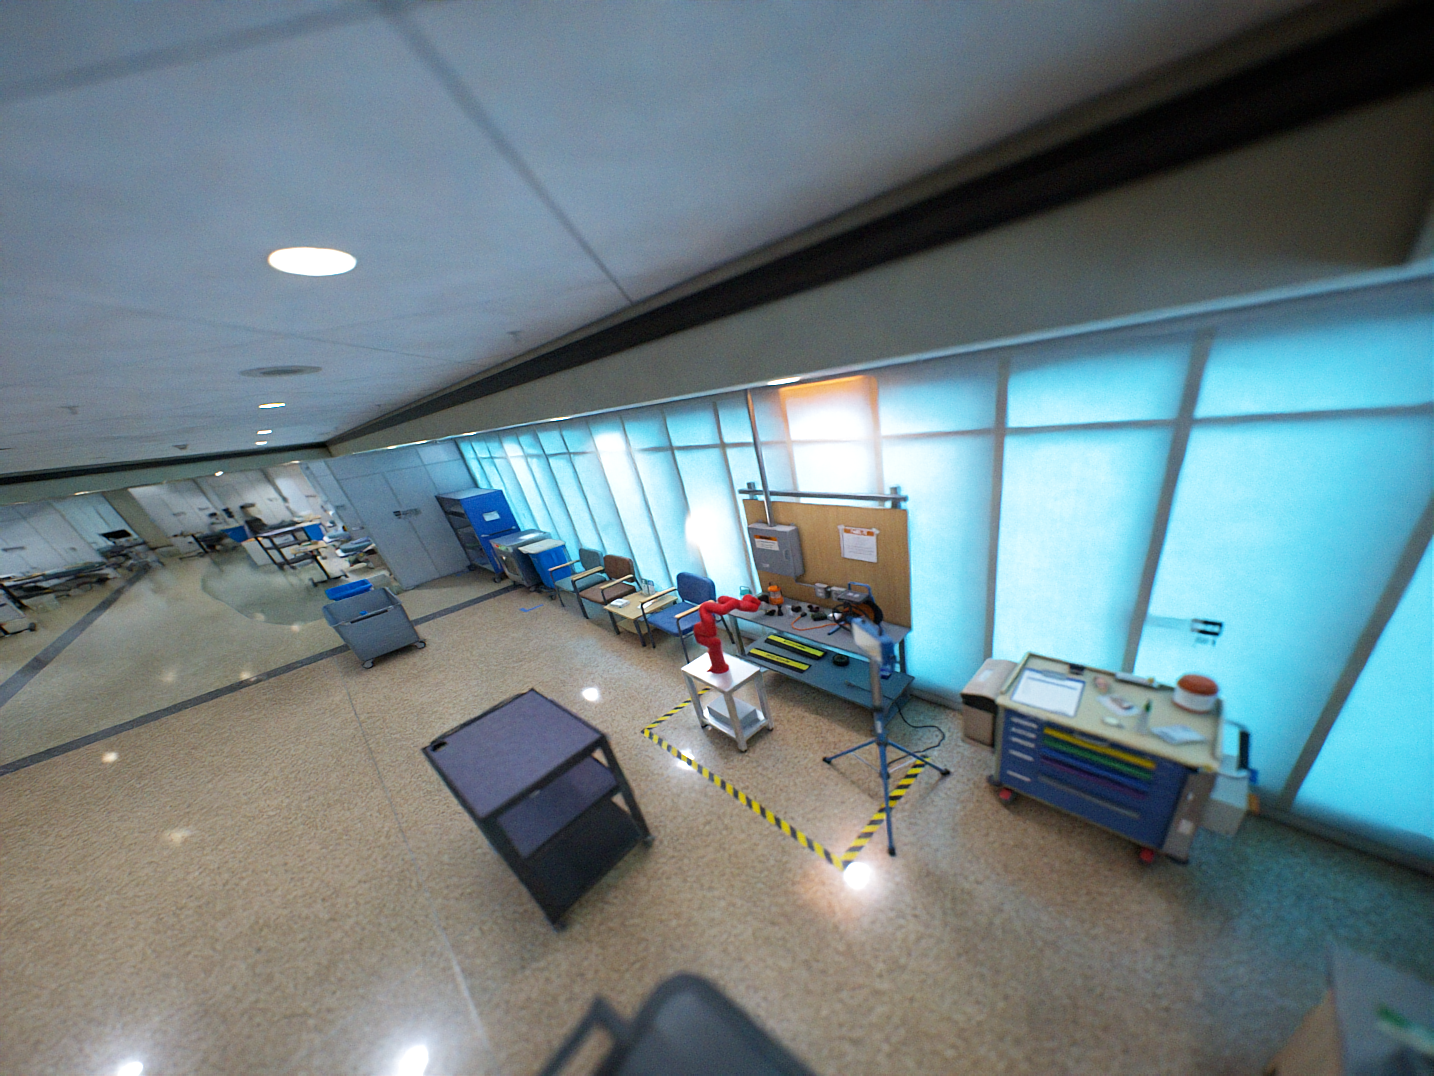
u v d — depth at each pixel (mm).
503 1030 1752
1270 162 872
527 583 6281
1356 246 853
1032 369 1918
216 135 694
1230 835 1752
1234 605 1835
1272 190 885
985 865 2077
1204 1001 1556
